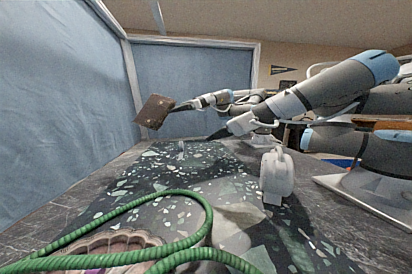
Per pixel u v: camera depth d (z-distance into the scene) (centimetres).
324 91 17.3
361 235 21.9
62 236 22.5
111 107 61.4
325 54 211.8
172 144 83.6
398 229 22.8
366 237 21.5
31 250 20.4
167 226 24.1
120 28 68.5
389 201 26.6
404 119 218.4
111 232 19.9
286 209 27.7
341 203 29.3
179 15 137.3
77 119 41.4
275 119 21.4
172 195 33.0
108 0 117.5
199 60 89.0
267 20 147.3
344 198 30.9
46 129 32.6
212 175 42.8
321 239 21.2
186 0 118.8
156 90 91.3
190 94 95.5
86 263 14.5
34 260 15.1
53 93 34.6
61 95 37.0
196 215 26.5
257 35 176.6
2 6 26.1
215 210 27.8
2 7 26.0
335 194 32.4
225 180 39.6
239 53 91.7
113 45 67.5
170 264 14.6
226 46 86.0
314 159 55.1
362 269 17.3
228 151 67.5
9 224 24.7
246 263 16.7
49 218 26.5
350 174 33.2
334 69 16.8
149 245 18.3
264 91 59.8
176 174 43.9
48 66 34.1
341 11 135.5
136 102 87.8
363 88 16.2
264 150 68.4
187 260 15.5
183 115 100.5
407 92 17.4
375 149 27.2
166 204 29.8
